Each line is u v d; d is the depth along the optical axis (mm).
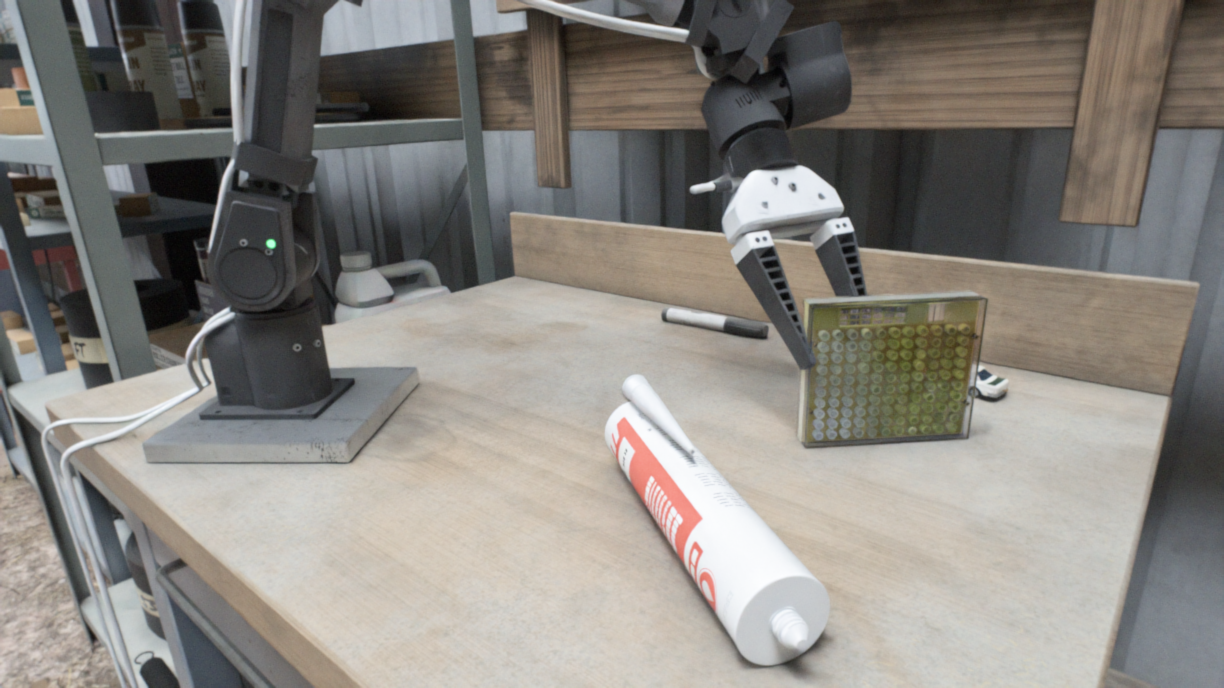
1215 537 809
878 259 738
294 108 526
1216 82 559
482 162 1107
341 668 346
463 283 1599
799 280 803
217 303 1531
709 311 896
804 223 563
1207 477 799
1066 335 645
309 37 517
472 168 1094
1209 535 812
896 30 697
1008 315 672
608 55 928
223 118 906
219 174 2284
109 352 785
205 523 468
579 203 1348
